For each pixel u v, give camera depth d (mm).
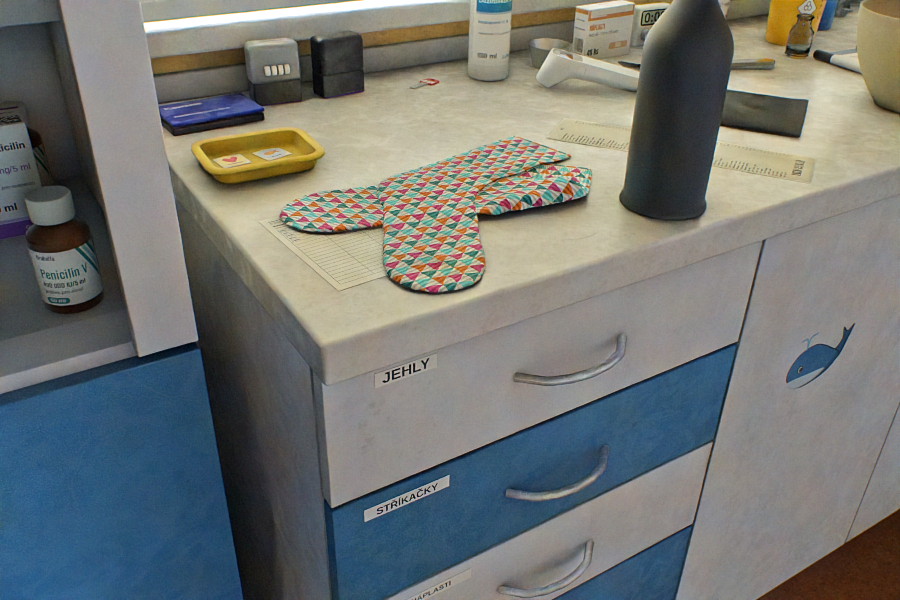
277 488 827
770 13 1324
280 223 728
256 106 959
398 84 1098
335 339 573
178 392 700
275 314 647
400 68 1165
